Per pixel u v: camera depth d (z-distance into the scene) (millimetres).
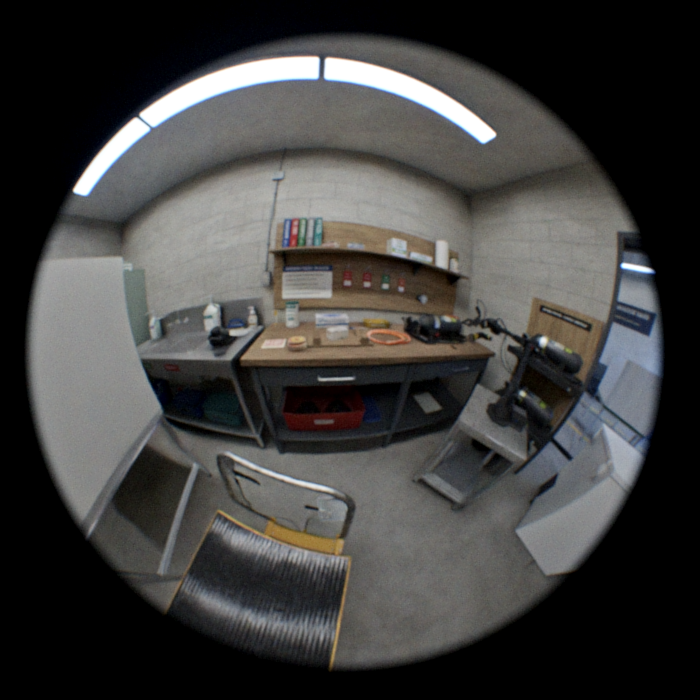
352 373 873
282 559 154
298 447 1209
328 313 1382
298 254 1121
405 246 1080
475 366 1041
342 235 1101
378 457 1156
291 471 979
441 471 770
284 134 382
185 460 704
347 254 1178
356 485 914
